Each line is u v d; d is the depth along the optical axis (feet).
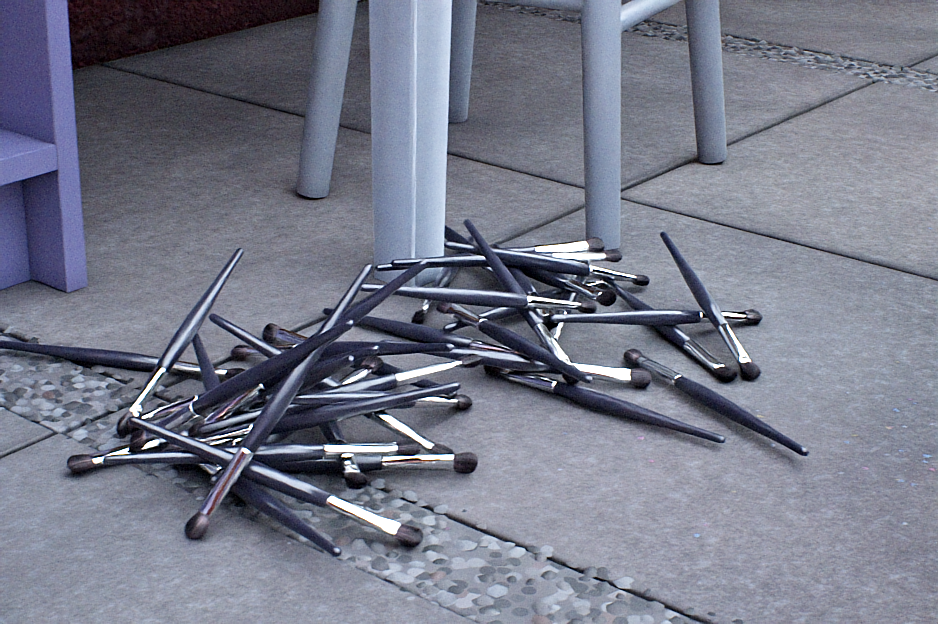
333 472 3.062
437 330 3.573
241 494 2.878
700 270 4.033
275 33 6.192
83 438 3.140
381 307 3.781
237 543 2.810
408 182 3.776
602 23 3.962
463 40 5.003
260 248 4.109
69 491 2.963
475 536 2.860
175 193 4.481
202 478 3.031
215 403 2.932
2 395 3.328
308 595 2.666
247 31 6.213
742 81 5.681
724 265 4.067
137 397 3.164
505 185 4.597
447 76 3.765
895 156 4.925
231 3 6.163
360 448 2.954
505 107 5.323
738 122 5.217
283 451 2.919
